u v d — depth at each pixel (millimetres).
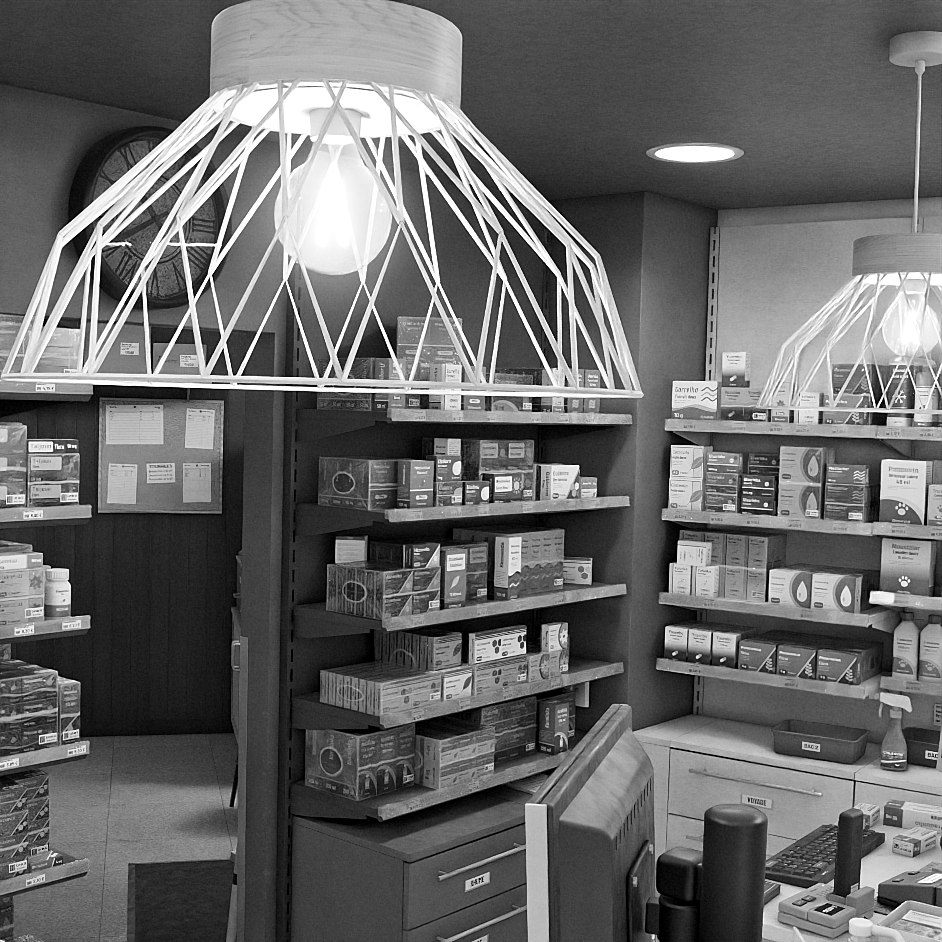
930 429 3392
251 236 3165
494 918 3307
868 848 2387
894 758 3498
